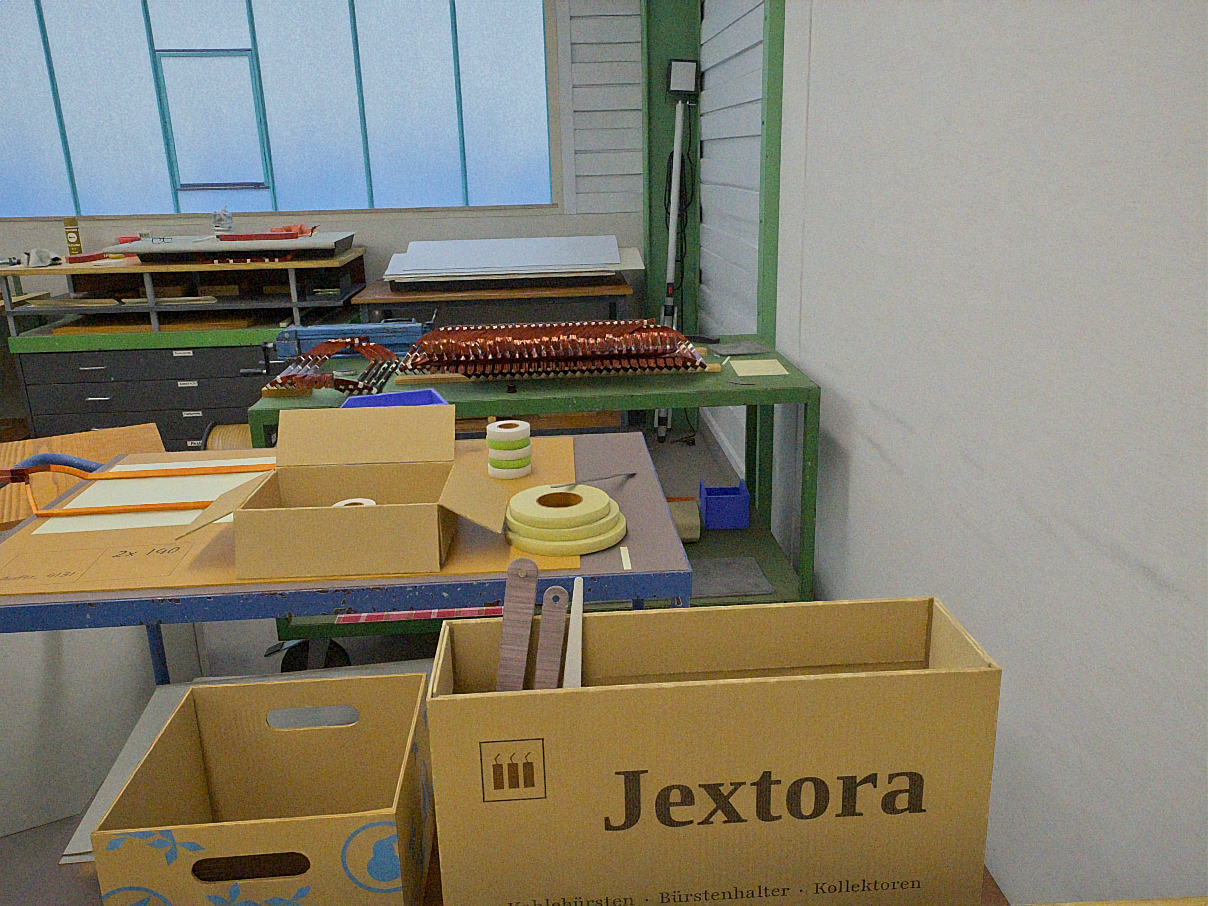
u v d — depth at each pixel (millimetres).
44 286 5318
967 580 2003
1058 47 1577
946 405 2069
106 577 1548
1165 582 1357
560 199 5383
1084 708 1581
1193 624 1303
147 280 4624
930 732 967
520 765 951
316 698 1216
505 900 995
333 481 1737
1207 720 1285
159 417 4804
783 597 2859
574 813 970
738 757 963
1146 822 1431
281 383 2674
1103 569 1506
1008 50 1742
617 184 5353
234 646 3255
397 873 980
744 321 4189
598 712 939
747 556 3154
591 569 1531
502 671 1065
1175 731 1352
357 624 2785
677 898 1007
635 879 997
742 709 948
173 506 1823
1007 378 1790
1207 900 937
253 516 1517
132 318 4943
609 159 5296
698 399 2652
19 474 1890
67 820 2424
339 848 969
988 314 1856
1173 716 1355
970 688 955
